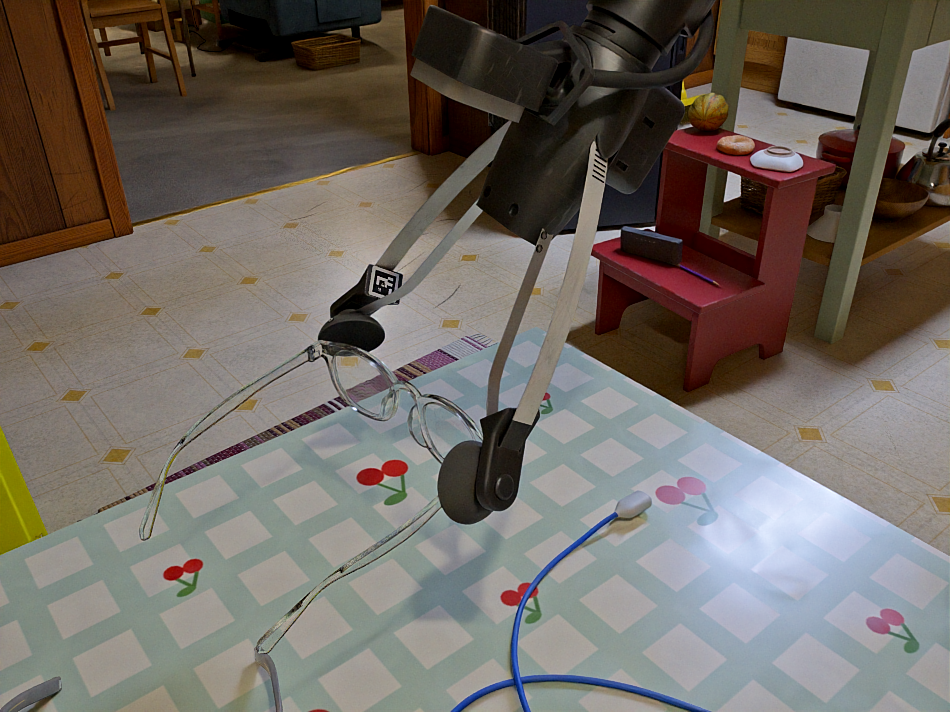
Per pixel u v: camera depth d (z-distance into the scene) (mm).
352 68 4975
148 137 3865
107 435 1922
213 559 542
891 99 1892
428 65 370
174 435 1919
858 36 1903
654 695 448
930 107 3571
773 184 1847
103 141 2731
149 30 6073
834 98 3884
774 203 1898
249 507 584
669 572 527
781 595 510
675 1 386
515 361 741
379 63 5076
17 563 542
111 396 2058
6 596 518
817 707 444
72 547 553
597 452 630
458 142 3557
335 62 5005
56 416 1989
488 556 541
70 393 2072
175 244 2831
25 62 2519
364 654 477
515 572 529
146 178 3393
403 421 667
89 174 2760
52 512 1703
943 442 1855
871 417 1938
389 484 603
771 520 565
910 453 1824
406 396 697
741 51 2173
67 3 2512
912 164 2452
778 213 1922
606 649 478
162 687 460
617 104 391
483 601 509
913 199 2362
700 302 1894
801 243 2022
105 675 468
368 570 532
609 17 392
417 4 3297
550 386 707
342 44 4965
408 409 681
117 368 2167
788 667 466
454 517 397
